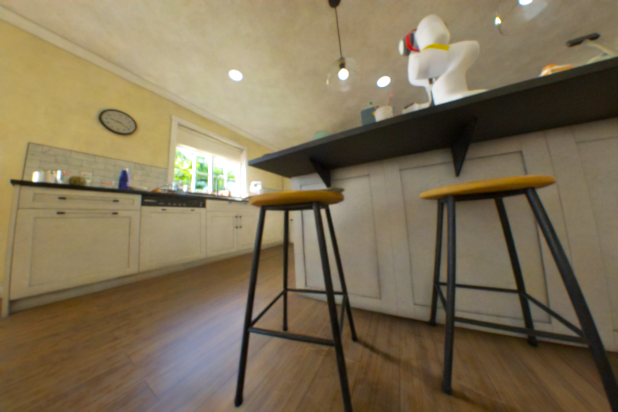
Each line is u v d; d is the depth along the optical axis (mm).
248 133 3312
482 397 378
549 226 362
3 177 1055
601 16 1306
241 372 412
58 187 993
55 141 1286
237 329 718
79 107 1419
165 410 382
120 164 1657
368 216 871
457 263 673
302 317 799
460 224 678
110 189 1204
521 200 589
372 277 838
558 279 519
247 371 502
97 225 1141
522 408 341
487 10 1314
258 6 1260
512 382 403
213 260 1988
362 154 763
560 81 333
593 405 323
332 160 828
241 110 2588
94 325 733
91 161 1470
